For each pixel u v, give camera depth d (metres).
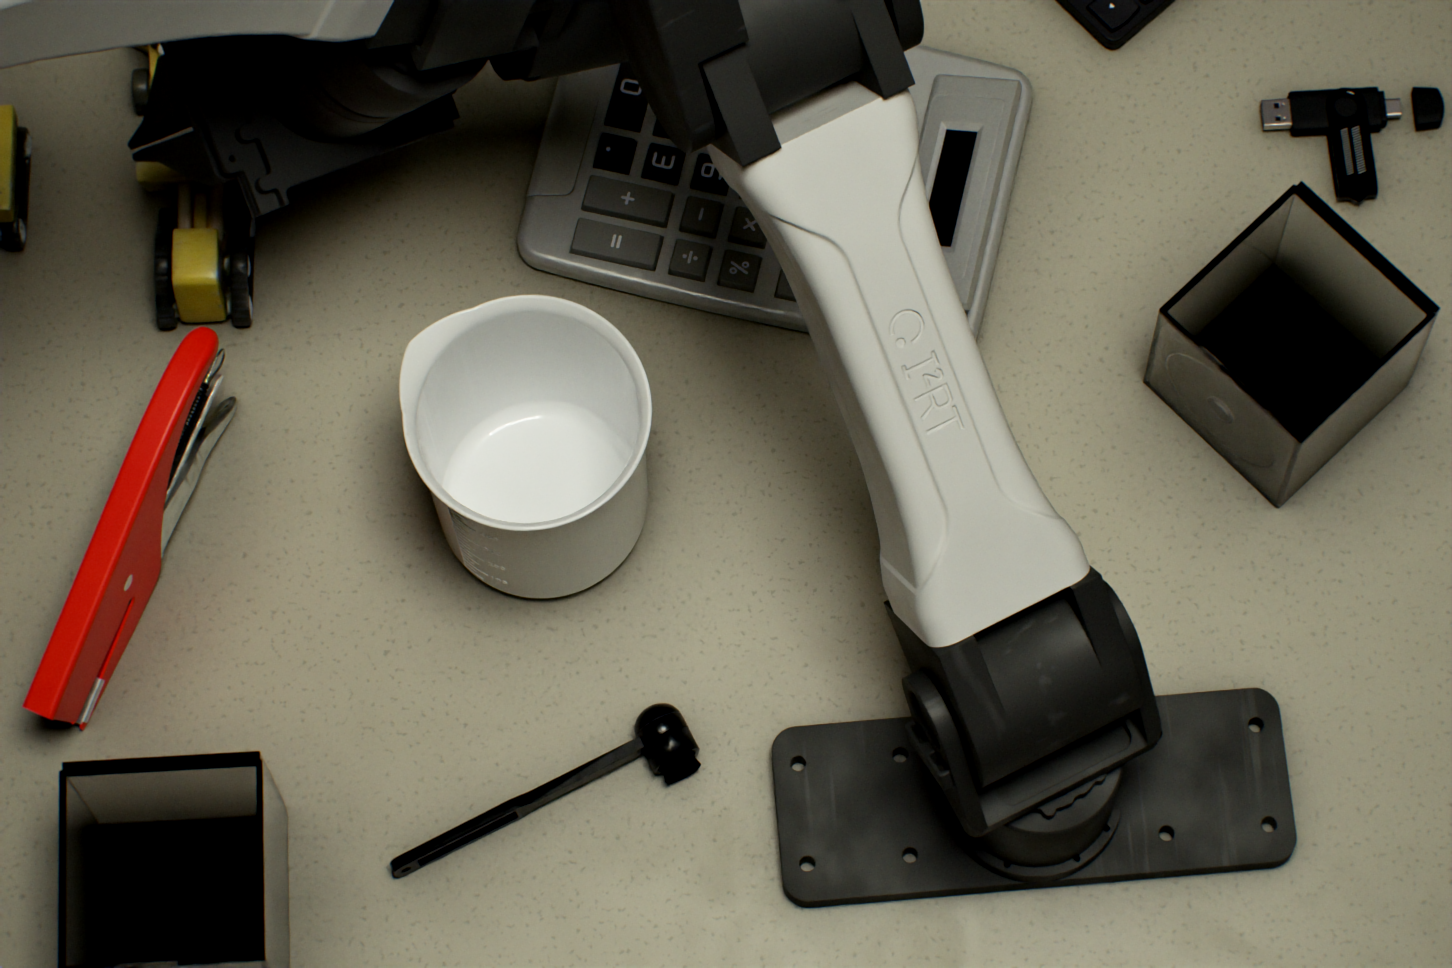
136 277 1.597
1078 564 1.380
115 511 1.489
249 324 1.582
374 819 1.519
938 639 1.374
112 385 1.582
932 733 1.417
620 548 1.527
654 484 1.564
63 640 1.488
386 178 1.610
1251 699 1.519
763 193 1.309
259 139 1.449
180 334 1.589
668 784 1.522
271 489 1.566
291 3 1.285
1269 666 1.534
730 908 1.505
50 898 1.511
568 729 1.530
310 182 1.610
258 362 1.584
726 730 1.529
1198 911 1.501
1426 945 1.496
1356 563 1.548
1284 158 1.607
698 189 1.594
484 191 1.608
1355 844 1.509
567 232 1.588
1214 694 1.520
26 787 1.526
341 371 1.582
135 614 1.539
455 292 1.593
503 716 1.532
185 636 1.545
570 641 1.542
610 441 1.566
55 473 1.569
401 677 1.538
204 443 1.550
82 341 1.588
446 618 1.546
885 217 1.321
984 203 1.571
